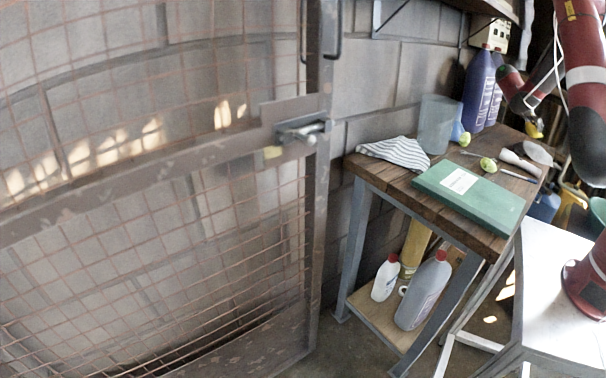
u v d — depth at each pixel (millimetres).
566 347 313
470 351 1016
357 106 770
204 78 487
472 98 935
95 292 524
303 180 778
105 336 586
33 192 355
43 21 254
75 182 304
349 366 1027
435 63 908
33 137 323
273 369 973
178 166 379
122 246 529
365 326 1194
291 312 826
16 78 262
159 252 597
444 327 1148
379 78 770
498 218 528
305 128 480
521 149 851
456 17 866
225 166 608
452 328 969
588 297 365
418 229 1006
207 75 488
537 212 1457
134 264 566
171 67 438
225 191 638
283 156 499
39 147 338
